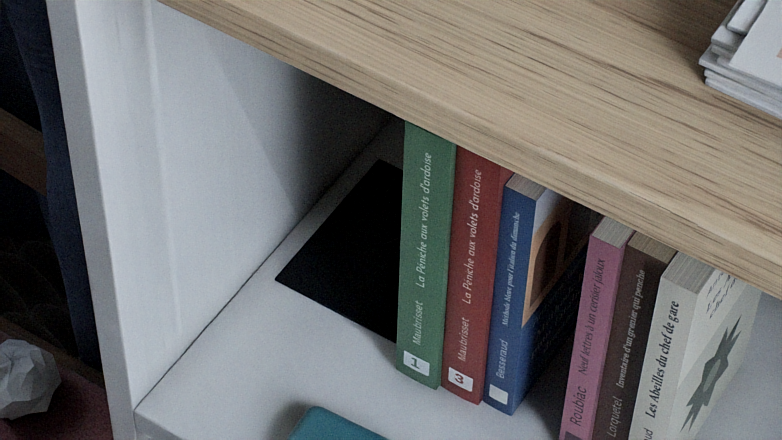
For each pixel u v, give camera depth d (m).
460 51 0.767
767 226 0.713
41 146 1.366
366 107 1.168
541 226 0.958
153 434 1.071
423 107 0.758
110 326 1.015
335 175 1.172
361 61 0.763
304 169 1.128
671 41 0.773
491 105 0.749
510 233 0.959
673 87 0.757
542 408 1.072
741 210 0.718
